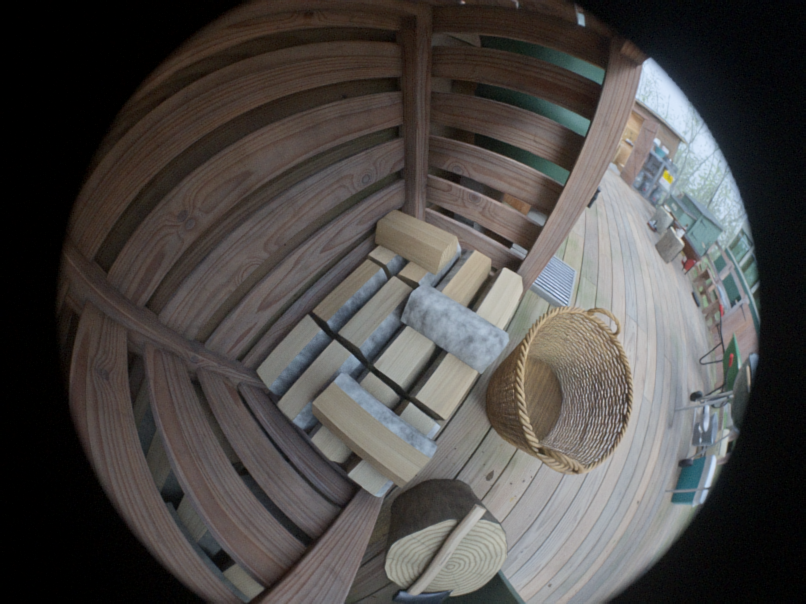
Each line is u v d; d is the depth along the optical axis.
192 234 0.190
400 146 0.439
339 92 0.248
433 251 0.484
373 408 0.324
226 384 0.314
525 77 0.179
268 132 0.194
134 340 0.120
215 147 0.159
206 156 0.156
